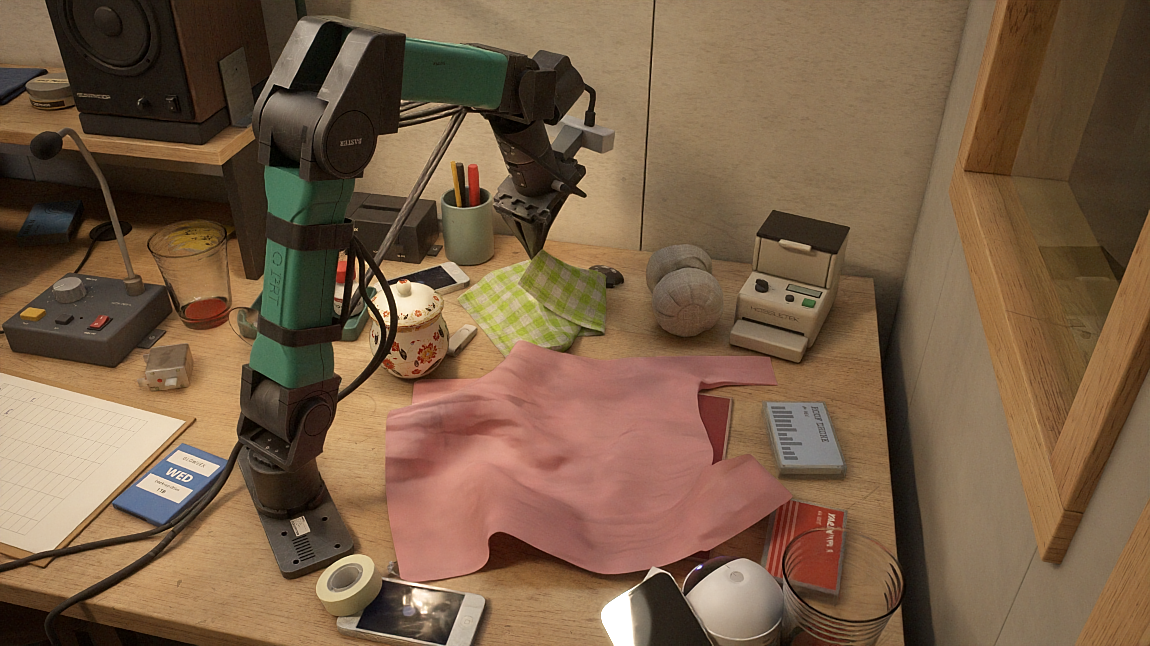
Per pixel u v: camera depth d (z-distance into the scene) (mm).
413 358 1058
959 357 914
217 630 807
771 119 1219
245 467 961
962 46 1092
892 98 1169
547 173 1067
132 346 1142
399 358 1057
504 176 1353
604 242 1378
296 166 811
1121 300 509
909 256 1274
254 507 929
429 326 1056
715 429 1030
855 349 1163
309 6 1271
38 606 853
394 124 811
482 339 1173
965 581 785
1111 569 502
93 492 937
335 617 819
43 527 896
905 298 1262
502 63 923
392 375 1110
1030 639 611
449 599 826
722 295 1153
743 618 754
